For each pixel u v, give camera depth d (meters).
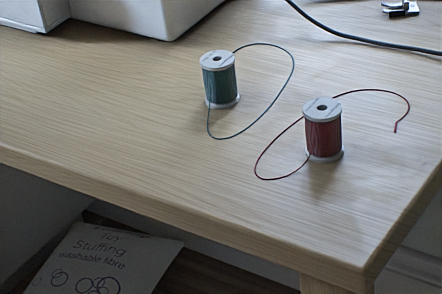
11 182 1.639
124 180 0.748
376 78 0.829
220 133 0.787
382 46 0.873
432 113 0.776
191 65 0.884
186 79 0.864
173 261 1.758
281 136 0.773
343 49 0.877
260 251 0.686
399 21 0.908
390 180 0.710
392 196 0.694
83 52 0.929
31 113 0.846
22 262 1.718
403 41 0.876
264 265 1.676
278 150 0.758
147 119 0.817
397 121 0.769
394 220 0.672
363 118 0.781
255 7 0.966
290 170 0.734
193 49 0.909
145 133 0.799
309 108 0.725
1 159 0.825
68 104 0.852
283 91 0.829
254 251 0.690
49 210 1.745
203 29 0.940
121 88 0.864
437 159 0.725
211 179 0.736
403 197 0.692
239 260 1.711
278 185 0.720
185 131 0.795
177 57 0.899
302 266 0.668
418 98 0.796
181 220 0.721
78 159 0.779
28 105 0.858
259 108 0.811
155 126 0.806
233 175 0.737
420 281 1.470
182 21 0.912
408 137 0.752
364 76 0.834
